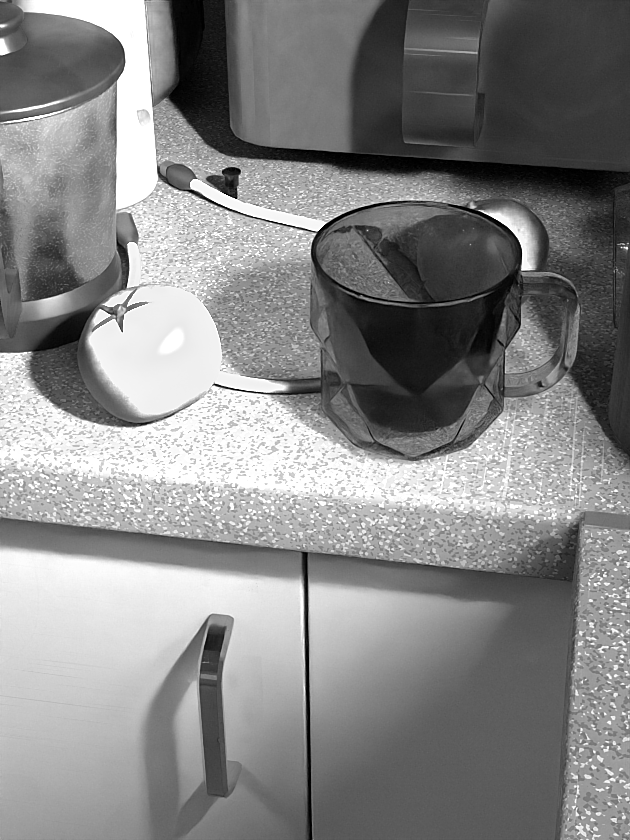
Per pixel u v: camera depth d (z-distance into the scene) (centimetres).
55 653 77.3
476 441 68.3
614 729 54.3
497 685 73.1
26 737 81.4
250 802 81.2
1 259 67.0
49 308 73.8
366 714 75.8
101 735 80.3
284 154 92.2
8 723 81.1
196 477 66.7
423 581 70.2
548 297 78.4
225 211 86.4
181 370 66.7
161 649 75.8
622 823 50.9
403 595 70.9
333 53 82.8
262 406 70.7
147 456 67.7
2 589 75.4
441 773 77.3
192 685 76.9
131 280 78.8
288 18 82.1
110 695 78.4
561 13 79.3
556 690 72.6
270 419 69.9
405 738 76.3
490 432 68.9
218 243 83.4
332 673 74.6
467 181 89.0
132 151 84.8
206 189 86.7
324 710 76.2
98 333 67.3
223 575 72.2
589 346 74.6
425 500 65.2
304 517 66.7
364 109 84.3
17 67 68.4
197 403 71.0
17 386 72.3
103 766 81.7
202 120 96.3
